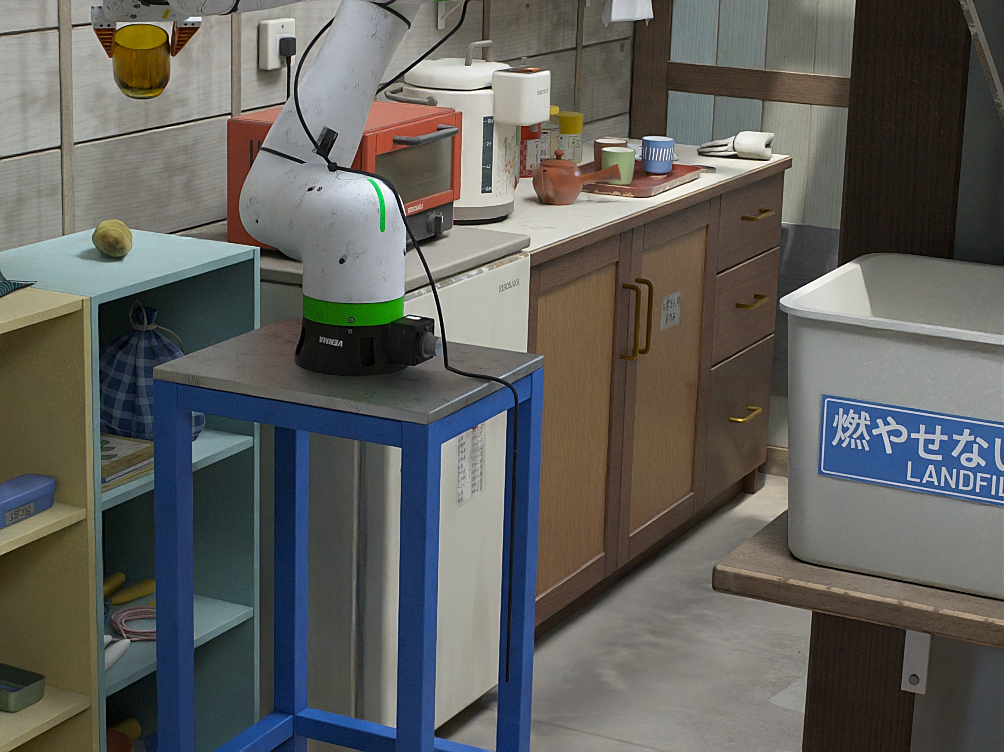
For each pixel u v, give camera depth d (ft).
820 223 16.316
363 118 9.731
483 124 12.611
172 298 10.857
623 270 13.393
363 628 11.110
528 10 15.024
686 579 14.580
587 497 13.462
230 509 10.972
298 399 8.945
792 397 4.180
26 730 9.493
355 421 8.852
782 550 4.330
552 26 15.401
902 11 4.650
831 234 16.280
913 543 4.125
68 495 9.678
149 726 11.545
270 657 11.393
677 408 14.623
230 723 11.277
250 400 9.062
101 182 10.990
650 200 13.790
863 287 4.563
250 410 9.073
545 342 12.576
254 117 11.029
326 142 9.597
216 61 11.744
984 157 4.658
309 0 12.499
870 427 4.100
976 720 4.984
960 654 4.963
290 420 8.994
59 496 9.704
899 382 4.051
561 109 15.733
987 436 3.995
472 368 9.392
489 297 11.497
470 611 11.845
